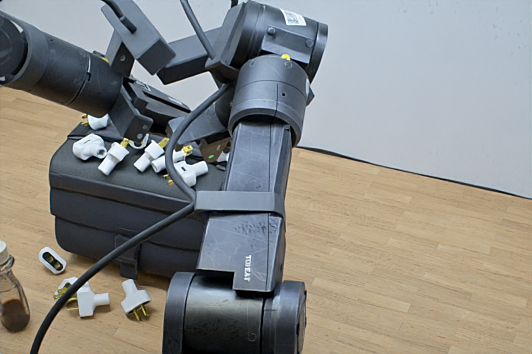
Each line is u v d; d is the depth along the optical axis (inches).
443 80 52.30
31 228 54.38
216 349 25.12
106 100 34.64
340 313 47.86
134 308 47.91
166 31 58.79
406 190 55.58
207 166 47.20
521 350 45.47
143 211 47.21
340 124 57.38
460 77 51.80
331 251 51.61
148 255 48.22
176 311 24.99
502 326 46.73
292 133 28.46
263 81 28.49
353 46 53.56
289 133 28.10
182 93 61.37
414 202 54.66
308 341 46.45
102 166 46.74
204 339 25.01
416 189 55.61
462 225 52.86
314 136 58.90
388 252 51.35
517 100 51.23
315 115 57.86
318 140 58.99
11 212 55.64
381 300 48.47
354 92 55.42
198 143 38.27
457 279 49.46
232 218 26.19
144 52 32.73
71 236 49.75
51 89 33.65
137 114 33.43
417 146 55.68
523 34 48.86
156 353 46.29
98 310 48.84
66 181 48.19
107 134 48.92
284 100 28.19
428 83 52.77
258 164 27.27
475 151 54.28
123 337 47.25
